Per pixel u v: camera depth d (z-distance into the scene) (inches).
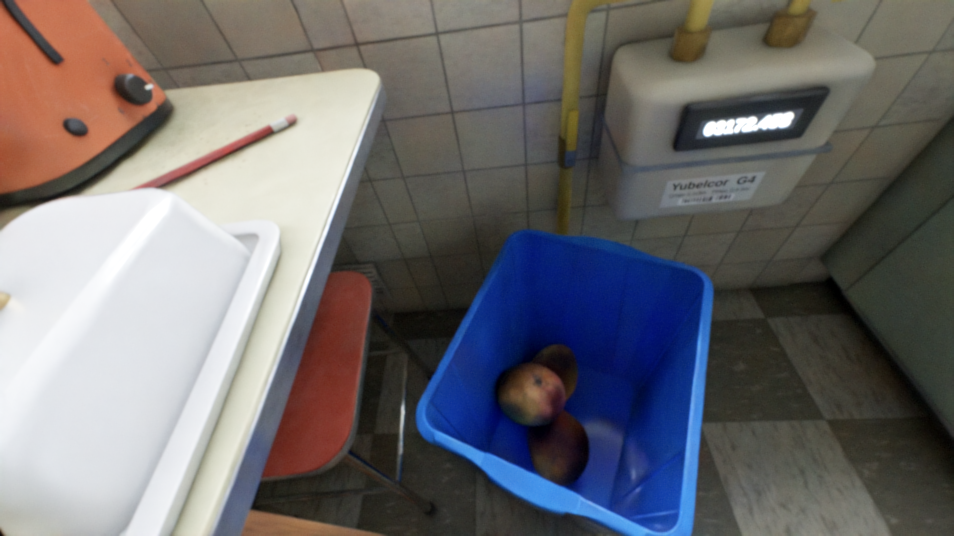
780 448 30.07
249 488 6.27
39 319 5.14
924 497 27.12
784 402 32.16
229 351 6.66
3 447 4.20
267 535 10.70
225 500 5.78
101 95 11.94
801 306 37.55
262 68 22.13
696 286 22.35
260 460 6.56
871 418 30.69
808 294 38.29
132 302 5.79
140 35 20.90
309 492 32.24
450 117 24.51
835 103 17.15
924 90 23.31
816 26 18.28
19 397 4.46
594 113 24.32
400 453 26.14
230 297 7.62
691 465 15.94
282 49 21.32
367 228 32.53
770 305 38.03
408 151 26.51
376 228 32.53
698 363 18.61
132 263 5.94
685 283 23.05
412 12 19.87
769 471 29.19
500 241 33.79
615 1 16.23
